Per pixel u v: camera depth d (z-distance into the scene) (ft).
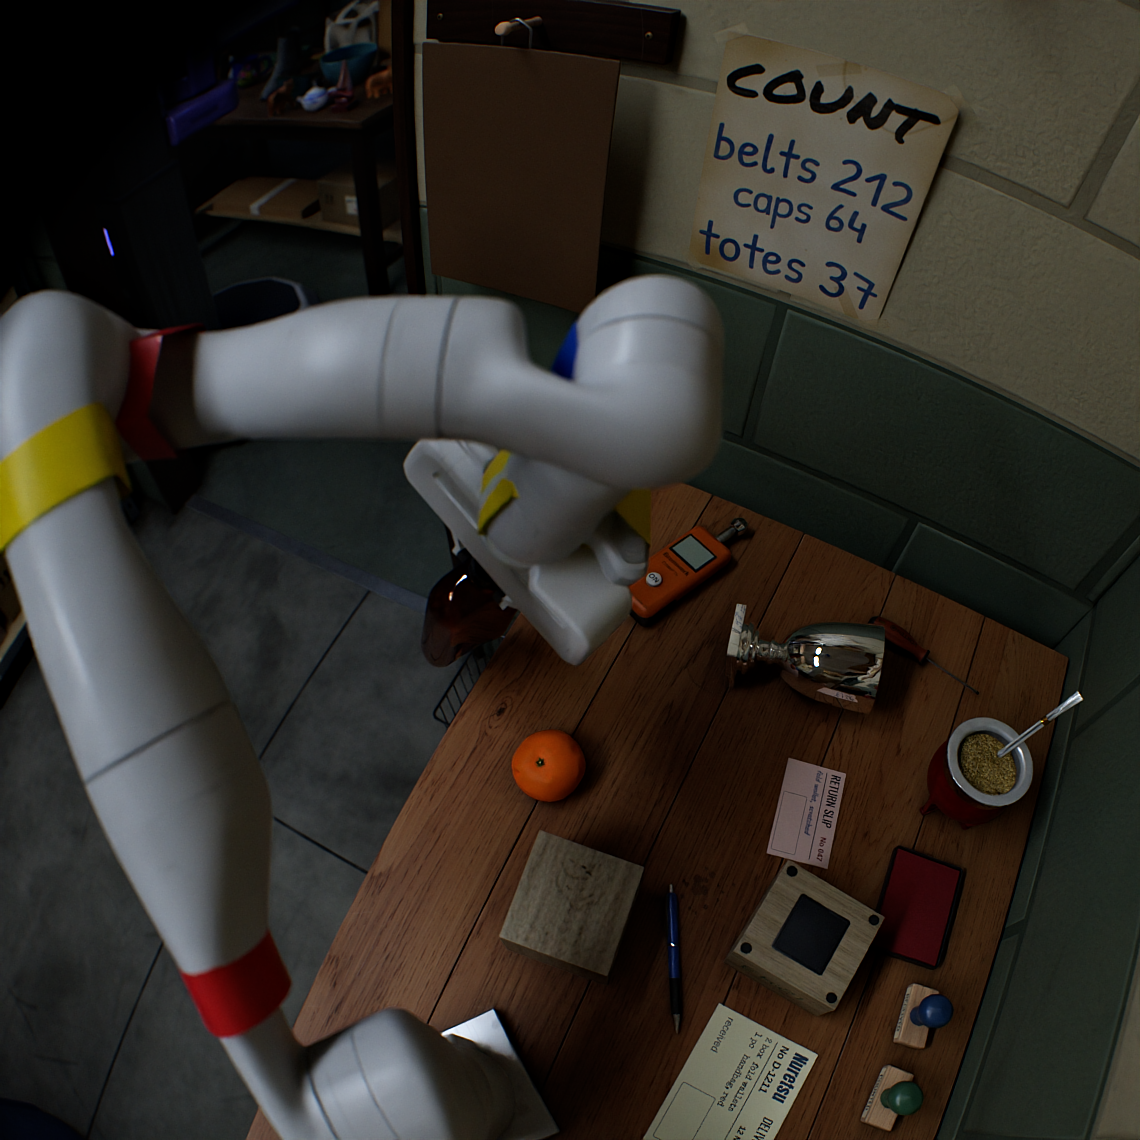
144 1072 4.000
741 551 3.097
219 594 5.495
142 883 0.936
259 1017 1.047
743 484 3.361
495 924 2.373
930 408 2.677
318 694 5.376
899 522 3.227
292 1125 1.060
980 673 3.091
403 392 0.983
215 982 0.992
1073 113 1.559
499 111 1.872
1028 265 2.050
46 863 4.313
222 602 5.475
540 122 1.893
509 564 1.668
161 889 0.936
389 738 5.371
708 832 2.630
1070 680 3.141
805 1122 2.315
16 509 0.742
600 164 2.004
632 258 2.505
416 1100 1.151
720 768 2.726
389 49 5.097
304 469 6.111
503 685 2.688
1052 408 2.474
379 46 5.053
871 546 3.413
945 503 3.044
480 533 1.562
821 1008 2.332
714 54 1.716
